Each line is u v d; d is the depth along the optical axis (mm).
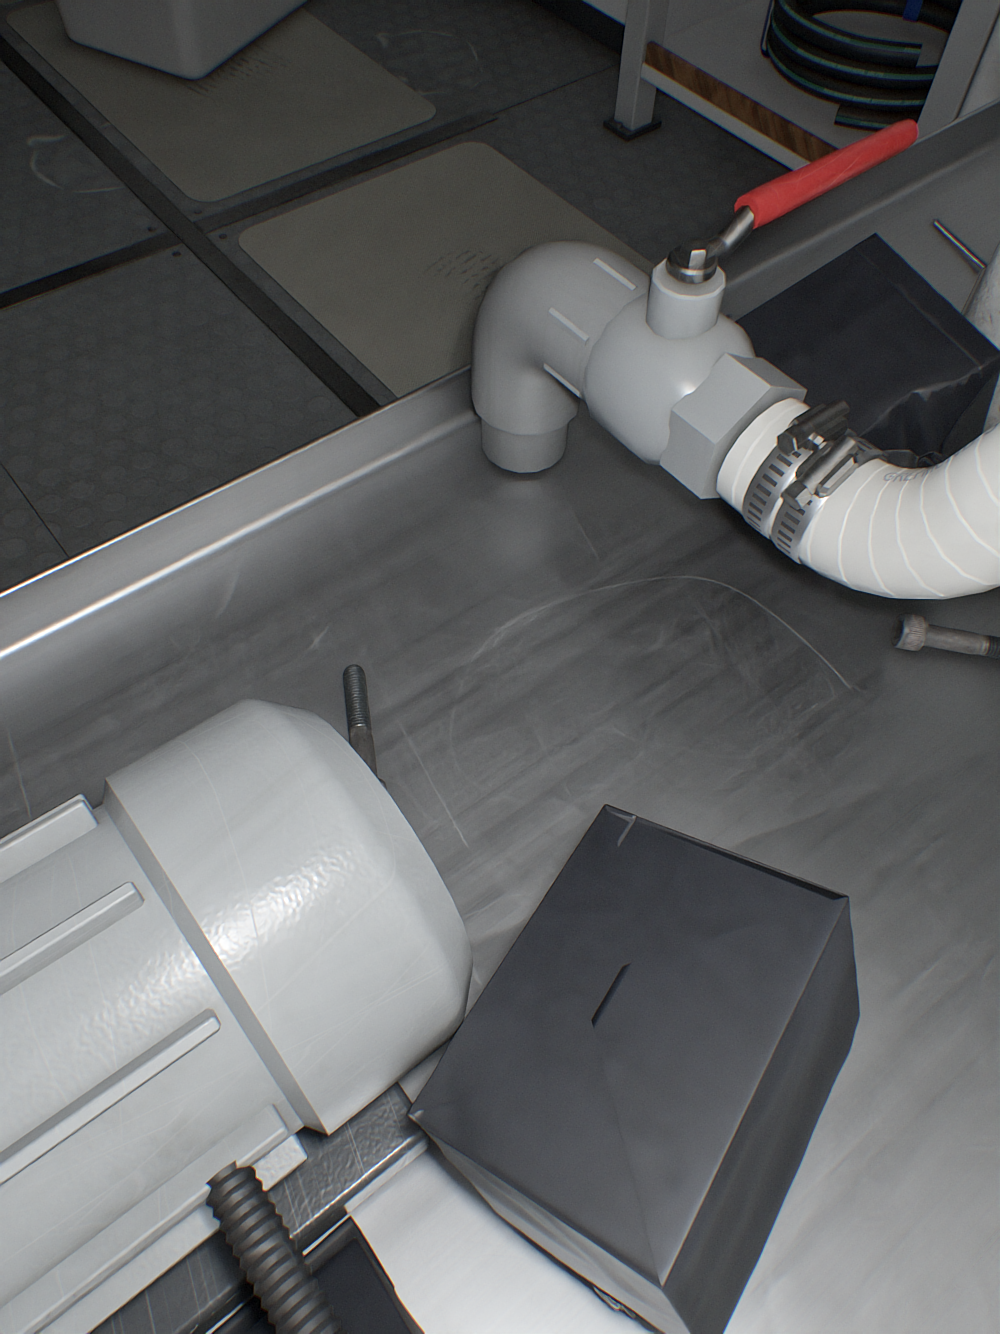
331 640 452
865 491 338
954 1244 325
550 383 457
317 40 1453
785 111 1197
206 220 1209
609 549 484
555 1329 310
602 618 461
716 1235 235
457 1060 259
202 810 248
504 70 1419
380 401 1042
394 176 1268
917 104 1137
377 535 487
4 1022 225
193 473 981
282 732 263
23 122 1321
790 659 450
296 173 1271
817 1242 324
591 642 454
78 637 451
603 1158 233
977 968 374
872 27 1310
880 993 368
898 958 375
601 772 417
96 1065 226
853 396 393
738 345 377
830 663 449
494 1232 324
